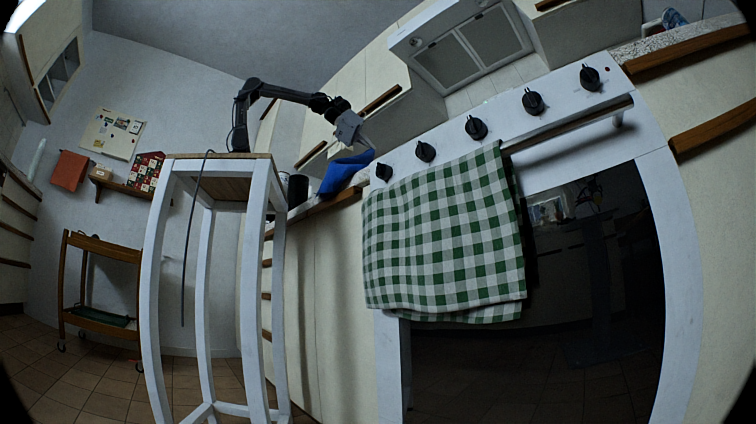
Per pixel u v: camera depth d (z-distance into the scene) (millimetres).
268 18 1438
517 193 293
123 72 1042
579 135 258
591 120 207
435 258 314
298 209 868
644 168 177
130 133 1117
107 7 572
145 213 1158
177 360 937
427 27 824
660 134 156
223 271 1506
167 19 1083
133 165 1084
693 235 105
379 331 447
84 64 664
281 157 1595
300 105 1846
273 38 1640
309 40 1728
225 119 1813
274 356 602
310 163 1570
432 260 316
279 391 557
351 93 1361
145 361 274
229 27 1415
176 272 1235
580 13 480
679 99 131
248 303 403
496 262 266
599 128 234
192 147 1540
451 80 1111
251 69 1918
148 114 1257
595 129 239
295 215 878
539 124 314
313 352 645
